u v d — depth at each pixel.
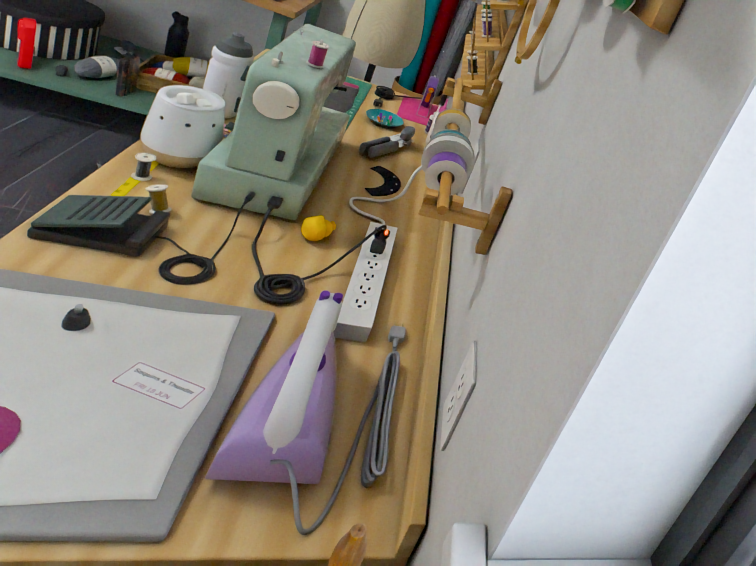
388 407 0.779
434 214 0.752
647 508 0.467
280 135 0.977
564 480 0.422
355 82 1.753
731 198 0.347
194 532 0.570
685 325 0.385
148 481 0.580
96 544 0.529
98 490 0.555
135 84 2.150
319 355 0.658
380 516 0.663
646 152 0.416
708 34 0.386
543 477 0.414
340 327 0.855
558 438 0.400
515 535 0.435
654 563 0.492
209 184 0.976
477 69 1.427
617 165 0.460
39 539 0.510
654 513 0.473
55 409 0.600
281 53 0.964
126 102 2.084
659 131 0.407
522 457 0.443
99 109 2.240
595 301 0.413
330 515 0.640
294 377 0.622
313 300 0.907
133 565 0.534
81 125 2.111
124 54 2.337
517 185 0.770
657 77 0.443
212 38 2.593
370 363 0.849
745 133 0.328
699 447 0.449
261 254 0.945
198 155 1.031
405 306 0.989
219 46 1.186
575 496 0.434
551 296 0.502
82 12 2.180
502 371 0.562
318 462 0.636
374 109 1.607
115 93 2.086
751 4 0.345
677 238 0.349
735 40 0.349
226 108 1.236
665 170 0.378
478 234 0.913
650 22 0.439
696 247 0.357
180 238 0.897
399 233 1.169
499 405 0.536
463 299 0.854
